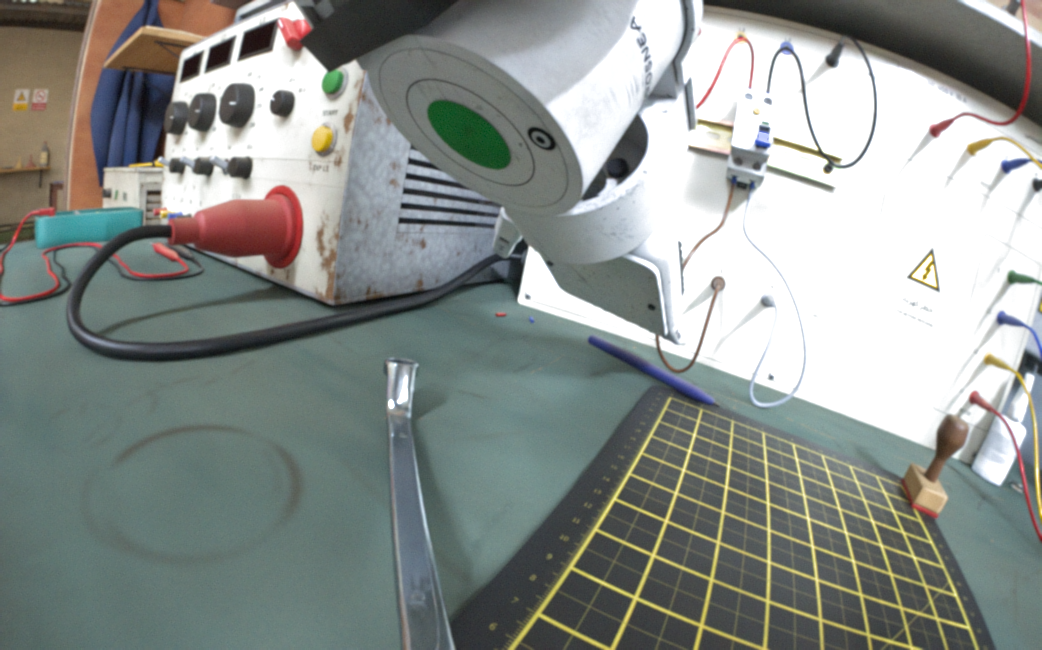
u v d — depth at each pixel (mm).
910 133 261
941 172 251
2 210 2083
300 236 351
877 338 323
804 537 160
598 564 139
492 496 173
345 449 182
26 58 1720
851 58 272
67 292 270
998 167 208
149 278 341
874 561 141
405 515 125
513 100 91
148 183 870
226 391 202
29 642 51
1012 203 207
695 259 407
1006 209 213
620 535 155
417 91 109
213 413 180
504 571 130
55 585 71
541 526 155
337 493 154
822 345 355
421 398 243
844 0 245
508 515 163
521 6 83
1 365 147
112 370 186
